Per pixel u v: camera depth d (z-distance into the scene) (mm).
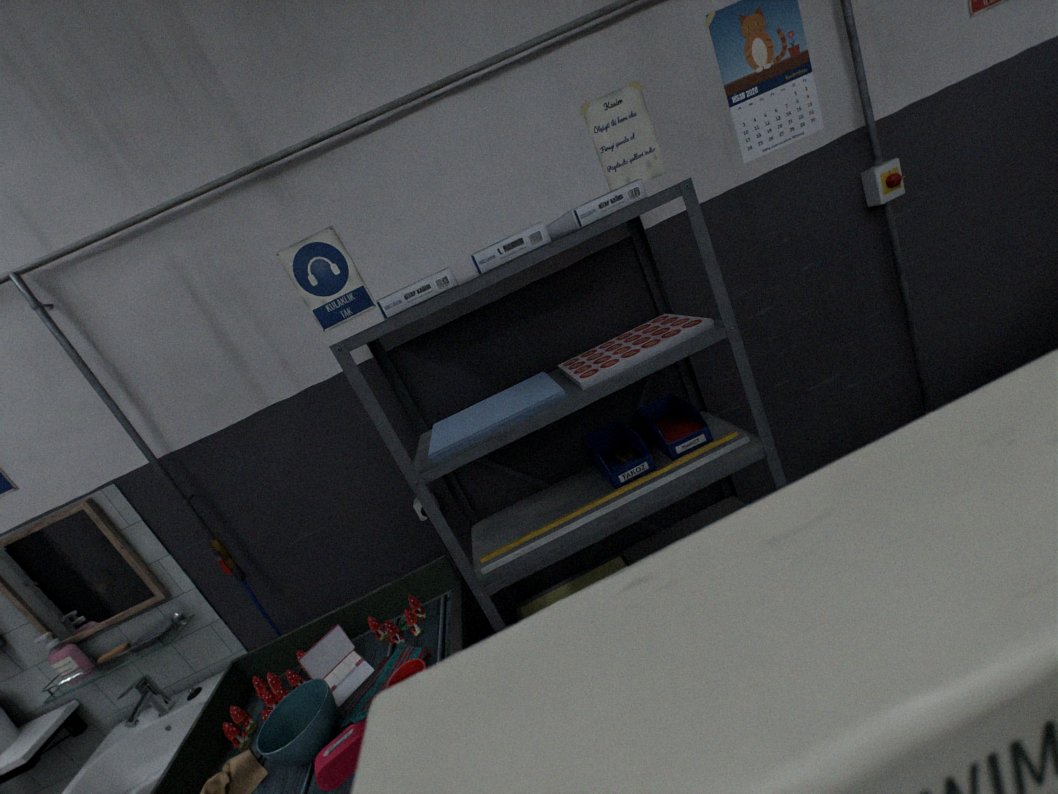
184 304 1384
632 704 226
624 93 1443
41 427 1398
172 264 1356
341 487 1585
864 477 297
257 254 1385
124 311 1363
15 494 1429
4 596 1485
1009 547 217
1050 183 1750
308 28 1279
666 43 1431
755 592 254
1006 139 1682
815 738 182
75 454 1430
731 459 1352
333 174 1368
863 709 184
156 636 1462
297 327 1448
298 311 1438
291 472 1547
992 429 288
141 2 1210
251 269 1391
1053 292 1864
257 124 1311
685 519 1772
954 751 177
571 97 1423
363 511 1617
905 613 210
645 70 1438
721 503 1768
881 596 222
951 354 1854
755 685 209
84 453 1433
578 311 1577
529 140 1431
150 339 1391
